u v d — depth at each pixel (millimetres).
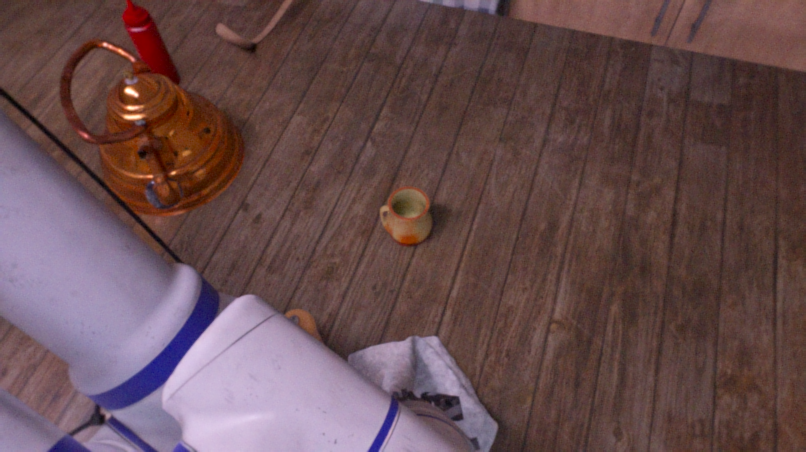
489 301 962
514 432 851
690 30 1422
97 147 1161
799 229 1018
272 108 1205
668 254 999
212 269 1008
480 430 834
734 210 1042
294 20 1349
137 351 540
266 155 1139
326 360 415
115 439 577
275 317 419
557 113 1176
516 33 1305
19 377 916
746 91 1192
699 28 1411
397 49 1288
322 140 1155
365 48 1293
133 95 964
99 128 1188
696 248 1004
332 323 949
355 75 1249
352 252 1018
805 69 1411
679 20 1411
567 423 856
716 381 882
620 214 1044
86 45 1008
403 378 762
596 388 881
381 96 1214
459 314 951
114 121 1002
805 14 1308
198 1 1394
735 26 1379
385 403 418
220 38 1323
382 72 1252
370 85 1232
